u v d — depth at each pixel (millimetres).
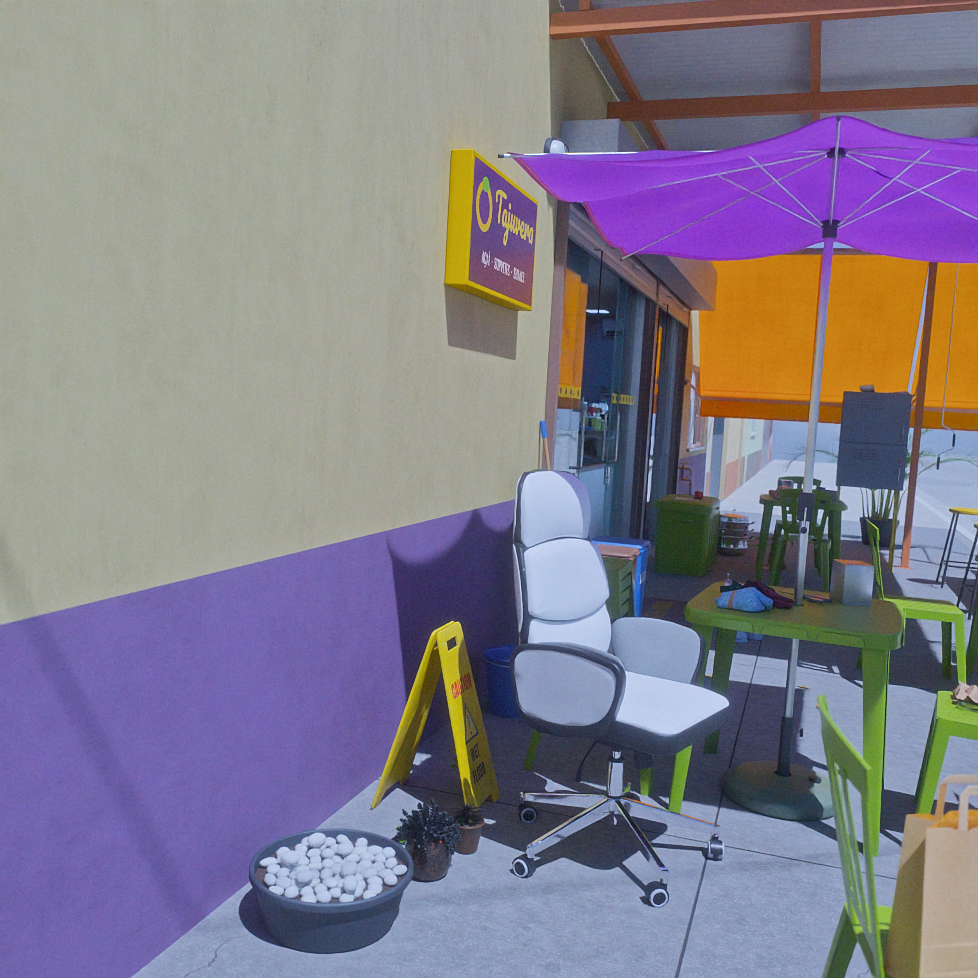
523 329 4680
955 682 5236
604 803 2936
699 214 3901
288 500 2700
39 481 1823
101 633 2020
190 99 2152
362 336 3051
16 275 1731
